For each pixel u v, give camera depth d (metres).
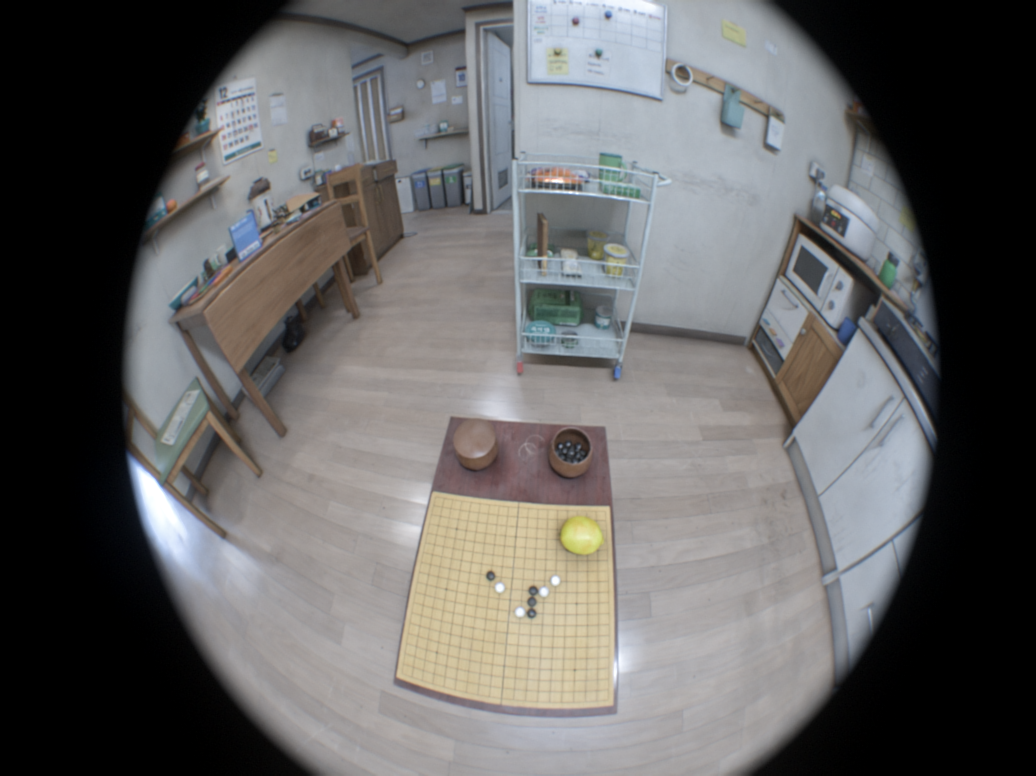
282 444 0.995
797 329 0.989
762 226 1.002
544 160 1.007
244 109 0.620
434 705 0.466
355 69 2.134
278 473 0.894
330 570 0.686
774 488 0.855
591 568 0.537
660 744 0.357
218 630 0.346
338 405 1.167
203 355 0.825
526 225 1.204
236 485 0.804
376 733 0.362
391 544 0.785
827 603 0.463
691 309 1.387
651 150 0.917
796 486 0.838
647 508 0.877
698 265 1.220
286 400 1.176
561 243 1.248
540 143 0.960
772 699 0.326
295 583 0.620
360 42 1.333
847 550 0.446
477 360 1.366
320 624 0.554
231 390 1.065
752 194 0.918
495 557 0.557
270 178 1.095
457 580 0.518
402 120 2.790
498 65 2.195
